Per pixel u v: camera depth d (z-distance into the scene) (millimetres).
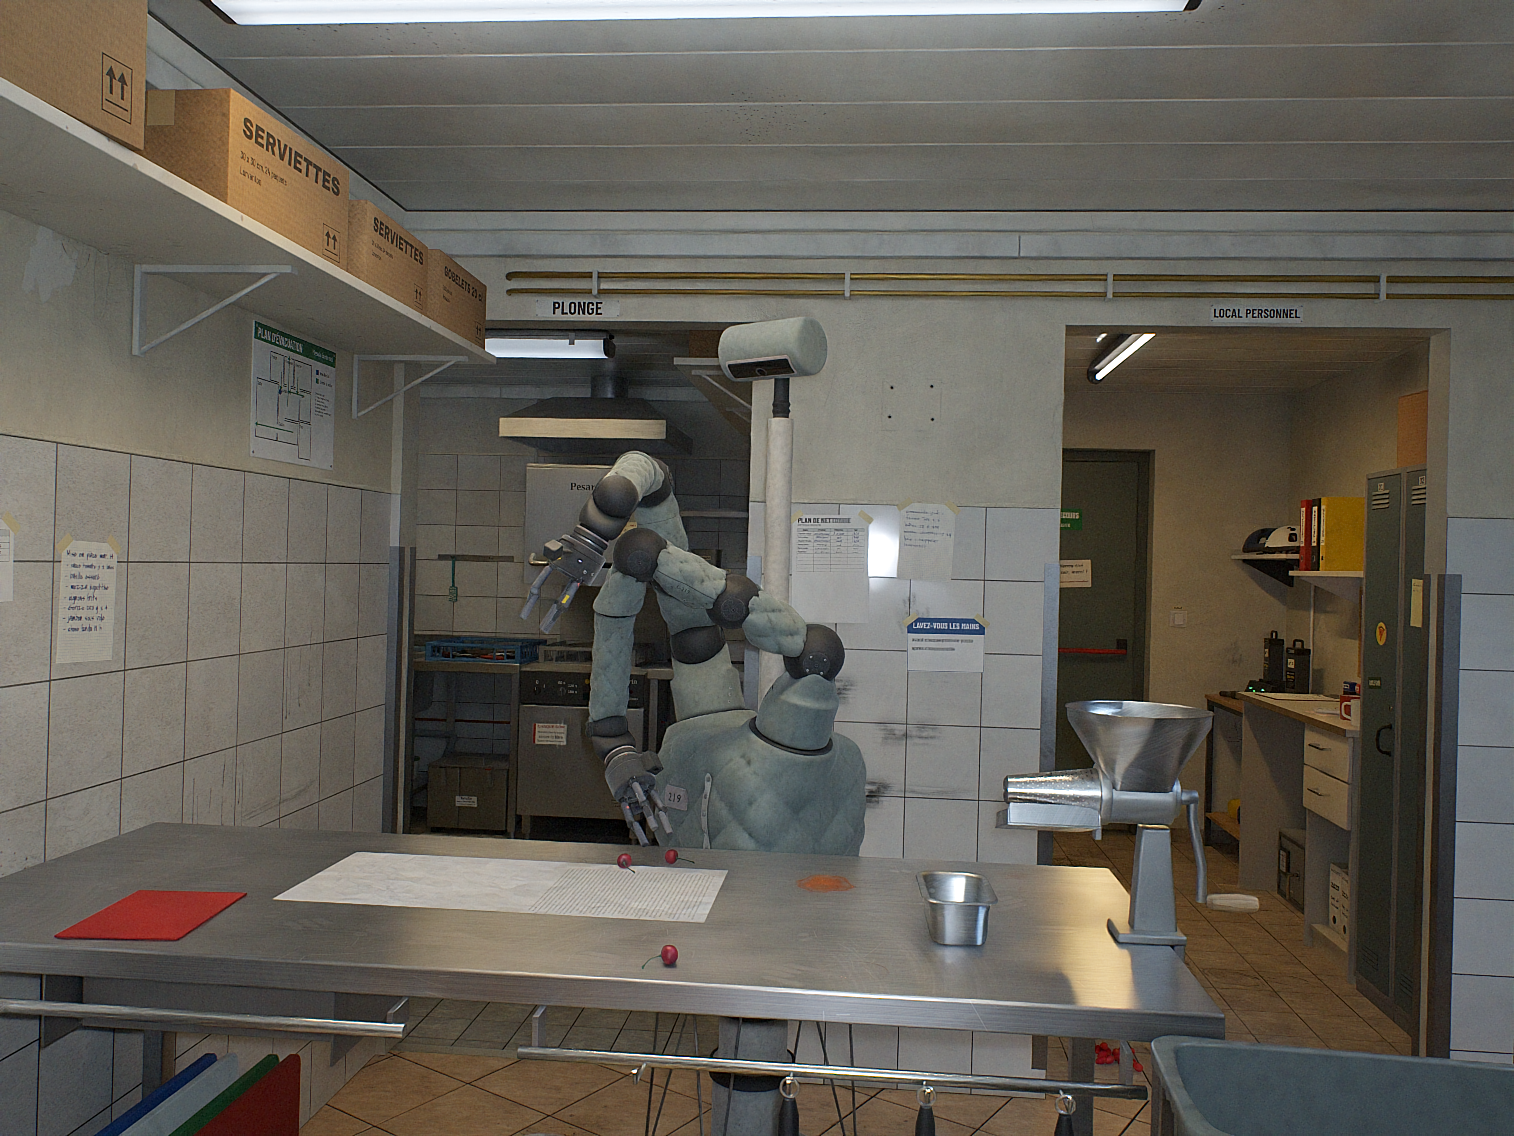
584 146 2796
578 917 1746
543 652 6022
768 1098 2321
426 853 2096
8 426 1882
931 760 3240
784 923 1744
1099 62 2259
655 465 2251
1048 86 2376
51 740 1996
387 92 2499
